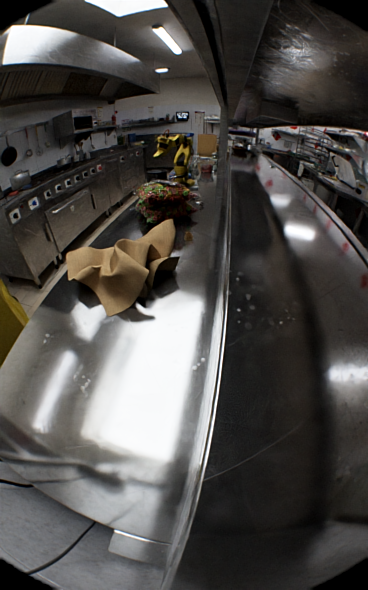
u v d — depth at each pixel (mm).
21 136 1267
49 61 434
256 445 115
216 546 55
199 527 70
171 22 656
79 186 1786
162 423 231
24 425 199
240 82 228
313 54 66
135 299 363
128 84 2196
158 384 271
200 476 101
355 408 119
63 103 1565
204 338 327
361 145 1586
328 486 75
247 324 194
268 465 102
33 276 1498
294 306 209
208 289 406
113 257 393
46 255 1611
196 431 224
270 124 768
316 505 66
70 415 226
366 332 177
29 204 1246
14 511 71
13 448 165
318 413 125
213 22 54
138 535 110
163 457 198
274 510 73
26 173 1367
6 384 240
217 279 427
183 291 402
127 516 132
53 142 1802
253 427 125
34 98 1014
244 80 212
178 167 770
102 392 258
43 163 1806
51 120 1561
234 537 60
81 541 87
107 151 2336
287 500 77
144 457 197
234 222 350
